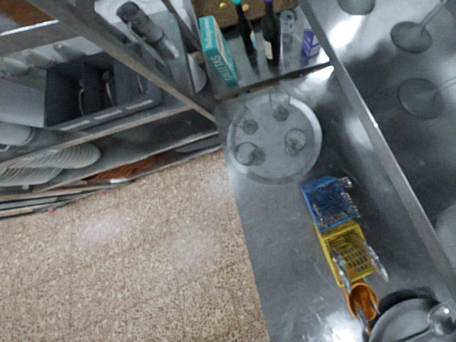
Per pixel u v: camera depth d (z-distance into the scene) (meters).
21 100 0.454
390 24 0.256
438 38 0.248
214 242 1.248
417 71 0.231
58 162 0.698
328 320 0.454
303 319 0.455
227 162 0.581
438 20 0.259
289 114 0.630
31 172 0.732
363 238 0.398
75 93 0.576
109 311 1.125
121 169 1.109
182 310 1.128
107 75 0.595
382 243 0.509
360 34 0.250
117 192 1.351
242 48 0.730
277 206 0.539
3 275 1.182
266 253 0.500
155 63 0.615
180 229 1.273
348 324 0.452
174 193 1.350
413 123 0.208
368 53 0.240
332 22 0.257
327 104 0.650
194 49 0.996
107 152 0.876
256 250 0.503
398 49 0.242
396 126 0.206
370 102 0.216
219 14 0.785
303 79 0.683
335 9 0.265
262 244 0.507
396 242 0.510
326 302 0.466
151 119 0.574
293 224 0.524
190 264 1.206
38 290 1.157
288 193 0.551
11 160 0.515
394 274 0.486
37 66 0.616
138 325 1.104
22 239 1.249
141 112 0.562
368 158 0.587
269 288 0.475
